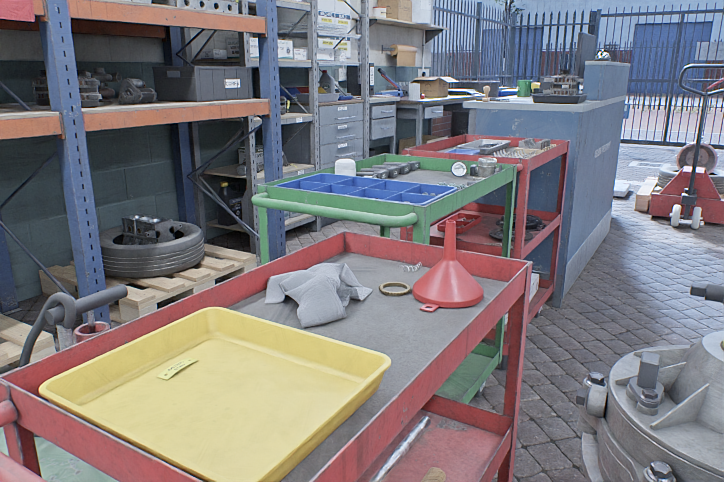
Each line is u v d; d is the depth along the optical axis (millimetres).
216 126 3909
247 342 783
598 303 2898
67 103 2114
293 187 1608
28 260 2926
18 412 609
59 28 2046
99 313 2366
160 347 741
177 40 3413
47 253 3006
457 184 1765
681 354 491
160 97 2859
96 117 2233
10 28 2632
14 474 494
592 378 514
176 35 3401
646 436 421
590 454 647
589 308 2838
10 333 2236
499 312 872
